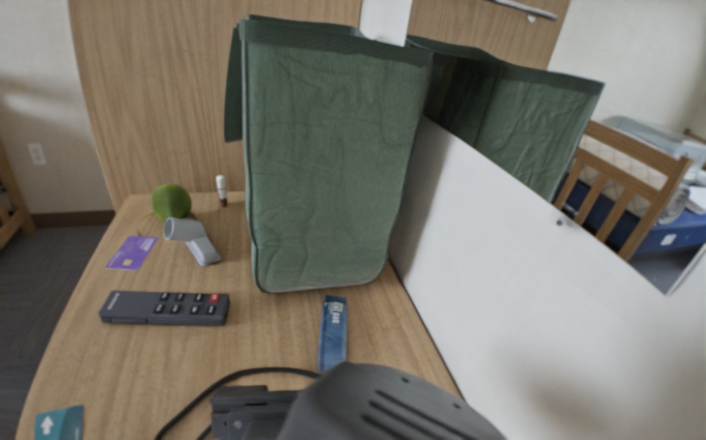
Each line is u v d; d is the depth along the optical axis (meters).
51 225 1.577
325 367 0.372
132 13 0.541
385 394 0.071
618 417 0.193
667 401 0.162
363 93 0.313
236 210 0.634
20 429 0.251
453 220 0.384
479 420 0.096
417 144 0.460
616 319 0.198
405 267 0.520
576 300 0.229
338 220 0.395
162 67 0.614
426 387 0.108
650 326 0.176
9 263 1.321
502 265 0.306
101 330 0.369
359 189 0.376
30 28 1.053
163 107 0.660
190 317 0.389
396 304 0.483
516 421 0.289
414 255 0.487
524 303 0.280
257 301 0.451
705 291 0.145
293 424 0.055
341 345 0.393
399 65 0.304
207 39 0.609
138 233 0.532
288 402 0.174
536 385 0.266
